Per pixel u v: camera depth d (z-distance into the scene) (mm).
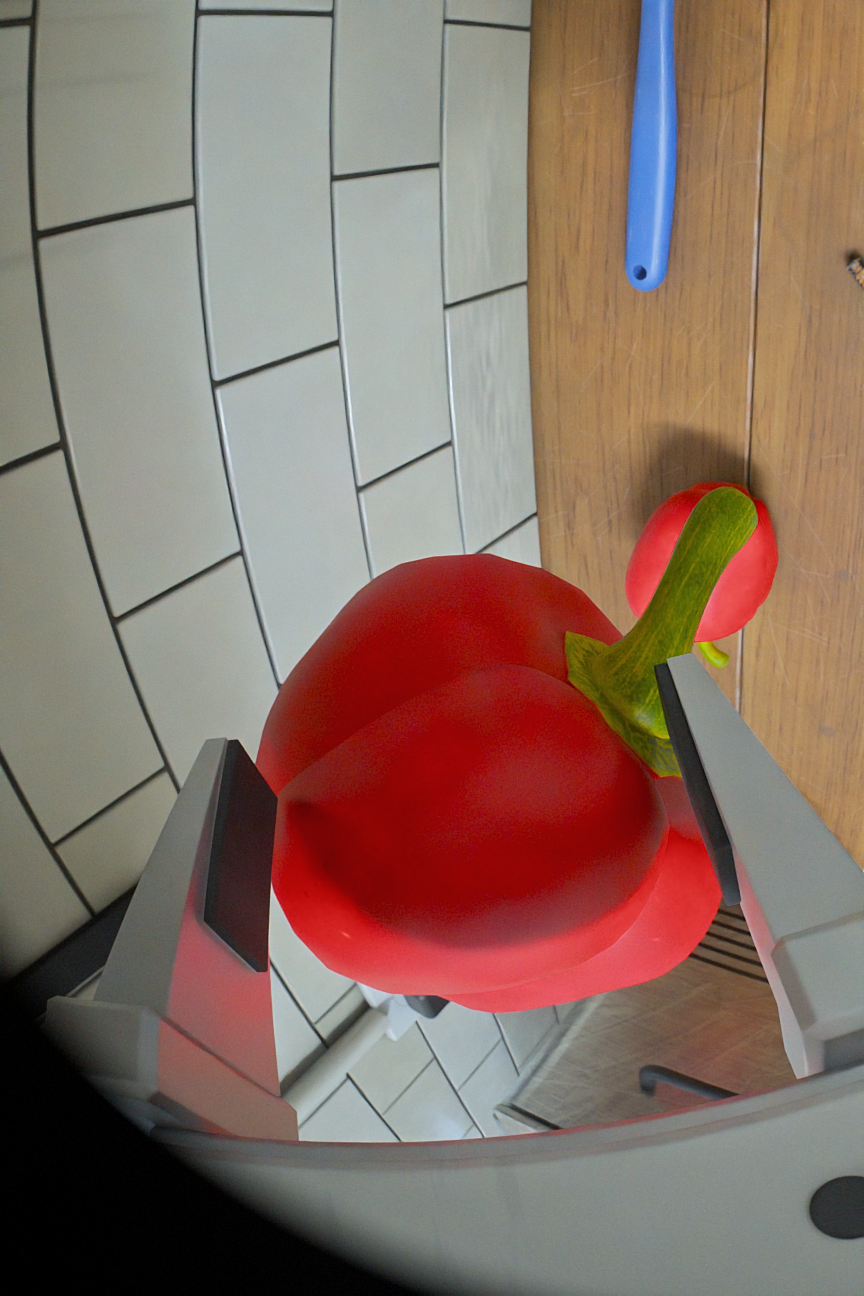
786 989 62
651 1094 389
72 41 202
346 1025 375
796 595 493
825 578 483
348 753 98
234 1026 65
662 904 104
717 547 127
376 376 391
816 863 78
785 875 77
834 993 60
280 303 326
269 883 90
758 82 418
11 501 208
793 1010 60
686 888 106
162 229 261
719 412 479
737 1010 460
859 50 394
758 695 525
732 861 87
